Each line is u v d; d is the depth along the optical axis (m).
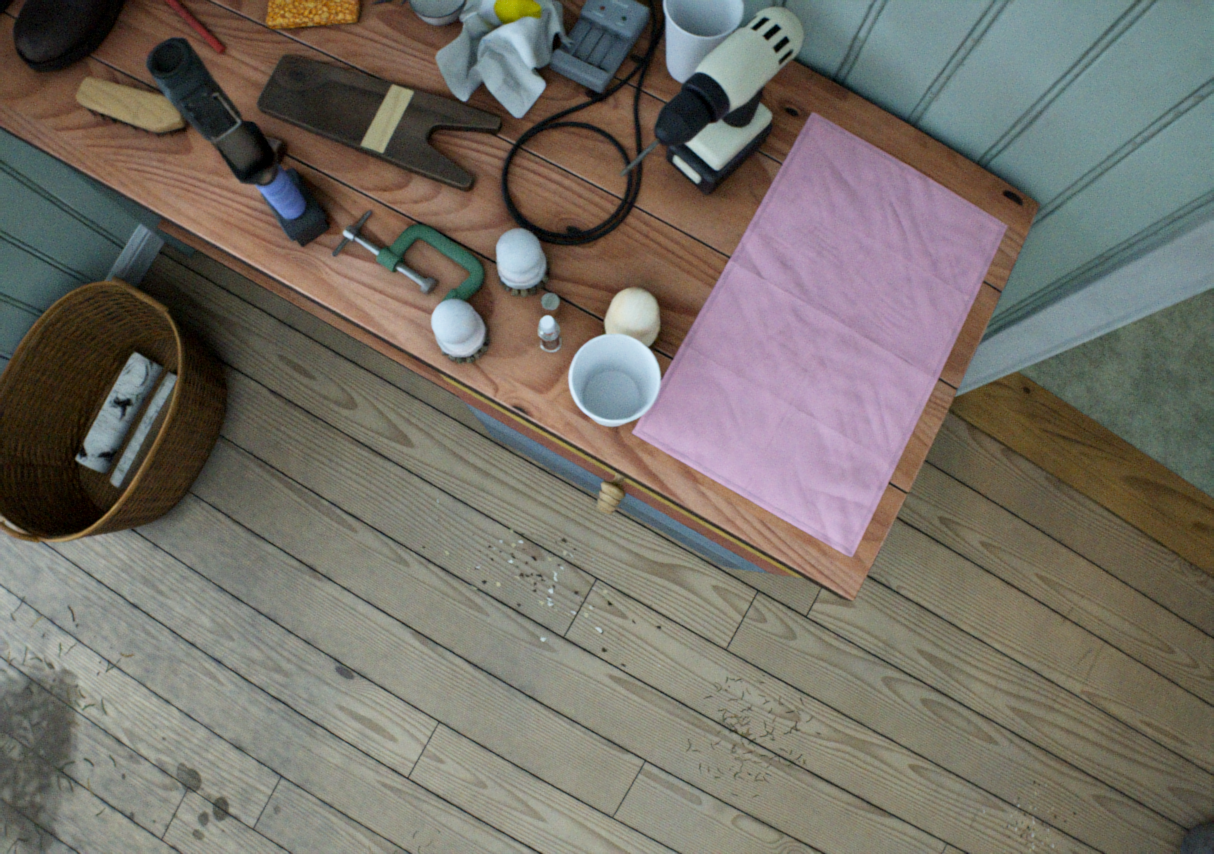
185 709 1.728
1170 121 0.752
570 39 0.946
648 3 0.977
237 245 0.943
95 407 1.781
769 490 0.921
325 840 1.706
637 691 1.743
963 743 1.737
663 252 0.946
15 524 1.464
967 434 1.801
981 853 1.715
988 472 1.794
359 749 1.728
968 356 0.939
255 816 1.708
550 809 1.719
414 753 1.727
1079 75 0.771
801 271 0.945
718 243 0.948
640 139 0.955
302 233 0.913
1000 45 0.792
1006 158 0.953
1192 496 1.788
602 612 1.759
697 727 1.737
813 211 0.952
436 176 0.936
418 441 1.788
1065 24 0.720
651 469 0.923
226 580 1.756
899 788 1.728
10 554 1.754
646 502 1.251
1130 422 1.809
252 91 0.962
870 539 0.918
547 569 1.766
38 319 1.500
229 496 1.773
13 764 1.708
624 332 0.853
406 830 1.710
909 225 0.952
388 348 1.621
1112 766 1.734
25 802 1.700
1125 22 0.680
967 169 0.961
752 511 0.919
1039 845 1.717
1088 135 0.836
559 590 1.762
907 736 1.738
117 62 0.965
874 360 0.936
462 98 0.937
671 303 0.940
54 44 0.925
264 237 0.944
